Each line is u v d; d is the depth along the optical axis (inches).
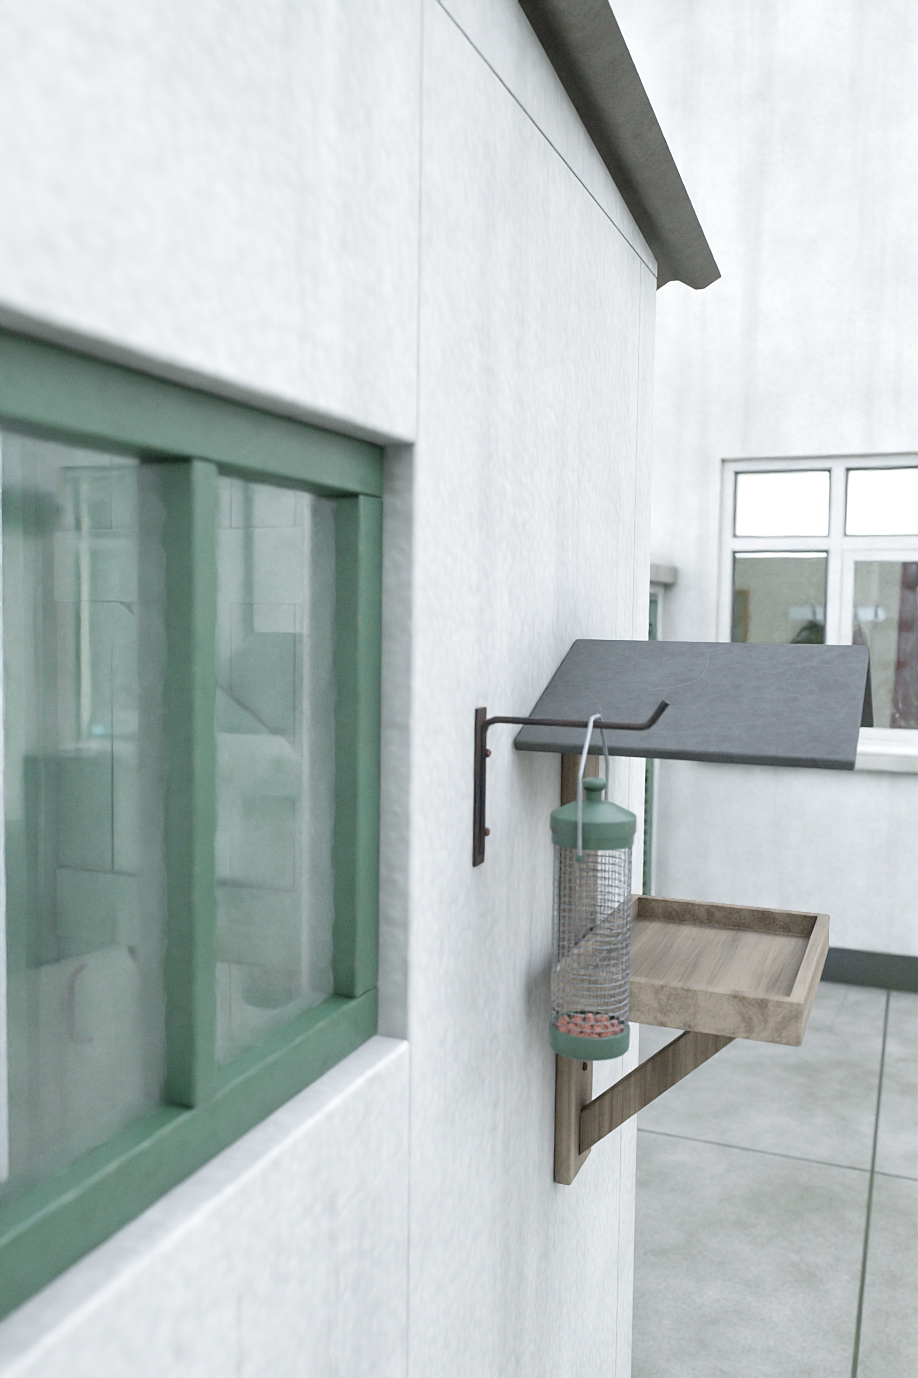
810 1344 101.71
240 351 25.66
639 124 50.21
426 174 34.63
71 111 20.41
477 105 38.23
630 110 49.03
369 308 31.44
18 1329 21.30
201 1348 25.62
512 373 42.35
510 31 40.89
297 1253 29.56
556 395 47.42
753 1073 161.32
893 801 196.22
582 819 37.80
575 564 50.87
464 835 39.49
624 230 56.77
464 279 37.71
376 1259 34.05
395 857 35.78
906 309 191.47
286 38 26.99
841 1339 102.46
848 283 194.58
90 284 21.03
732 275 201.50
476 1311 42.32
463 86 37.06
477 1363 42.62
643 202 57.91
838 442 196.48
